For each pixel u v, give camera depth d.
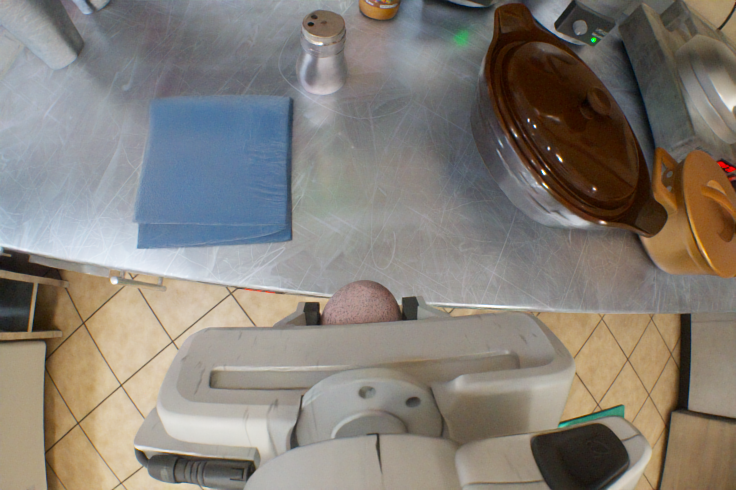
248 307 1.169
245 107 0.347
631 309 0.403
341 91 0.399
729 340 1.096
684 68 0.401
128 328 1.072
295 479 0.066
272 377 0.138
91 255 0.309
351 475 0.064
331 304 0.219
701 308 0.432
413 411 0.121
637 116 0.495
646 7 0.449
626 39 0.510
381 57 0.421
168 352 1.083
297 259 0.347
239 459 0.106
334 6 0.431
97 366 1.015
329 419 0.119
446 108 0.418
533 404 0.114
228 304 1.159
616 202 0.306
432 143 0.402
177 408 0.112
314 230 0.357
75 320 1.033
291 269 0.344
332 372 0.142
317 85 0.373
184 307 1.129
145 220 0.315
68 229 0.309
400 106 0.407
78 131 0.334
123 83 0.357
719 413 1.048
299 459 0.072
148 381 1.044
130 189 0.332
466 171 0.401
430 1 0.464
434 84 0.424
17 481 0.632
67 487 0.862
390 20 0.440
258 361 0.145
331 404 0.117
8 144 0.310
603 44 0.526
